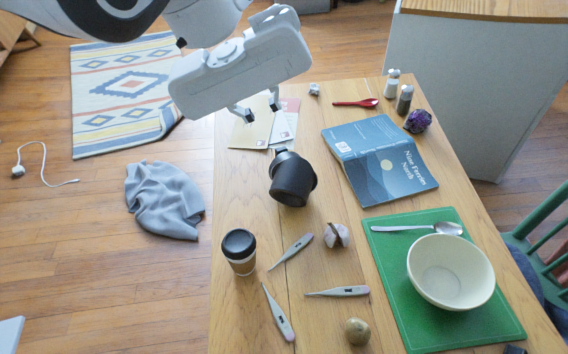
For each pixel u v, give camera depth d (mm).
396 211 875
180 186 1812
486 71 1468
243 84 529
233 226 857
